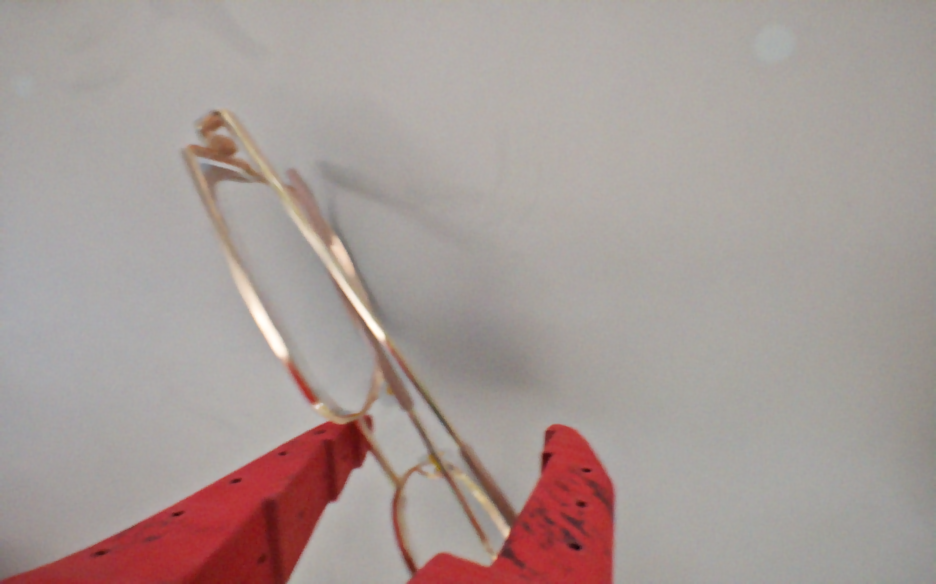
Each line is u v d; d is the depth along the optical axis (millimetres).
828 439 115
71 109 139
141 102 135
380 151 126
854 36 106
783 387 115
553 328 123
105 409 146
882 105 107
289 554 79
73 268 144
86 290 143
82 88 138
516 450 127
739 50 110
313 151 128
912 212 108
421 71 122
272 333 83
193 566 59
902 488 113
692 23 111
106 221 140
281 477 80
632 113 115
